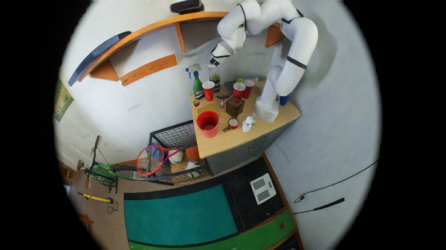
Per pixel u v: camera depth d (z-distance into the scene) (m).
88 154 0.592
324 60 0.272
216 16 0.239
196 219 0.785
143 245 0.430
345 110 0.214
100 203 0.540
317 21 0.196
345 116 0.218
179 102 0.738
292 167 0.703
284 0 0.125
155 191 0.949
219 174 1.129
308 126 0.503
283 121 0.496
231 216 0.805
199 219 0.787
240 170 1.141
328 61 0.249
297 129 0.614
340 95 0.233
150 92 0.575
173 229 0.679
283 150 0.818
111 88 0.397
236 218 0.788
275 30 0.431
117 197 0.752
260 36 0.520
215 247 0.573
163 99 0.661
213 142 0.440
